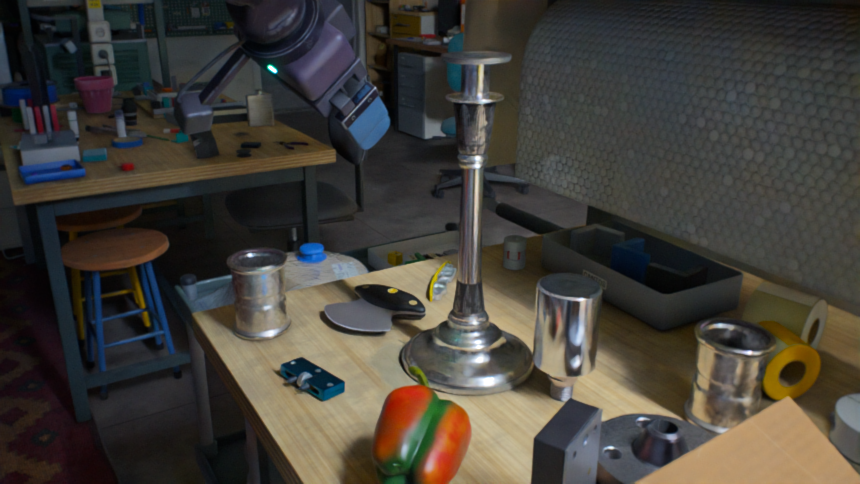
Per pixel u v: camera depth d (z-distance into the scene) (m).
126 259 2.195
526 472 0.591
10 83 2.681
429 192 4.438
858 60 0.556
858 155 0.555
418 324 0.833
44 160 2.088
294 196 2.731
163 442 2.109
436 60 5.583
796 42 0.600
